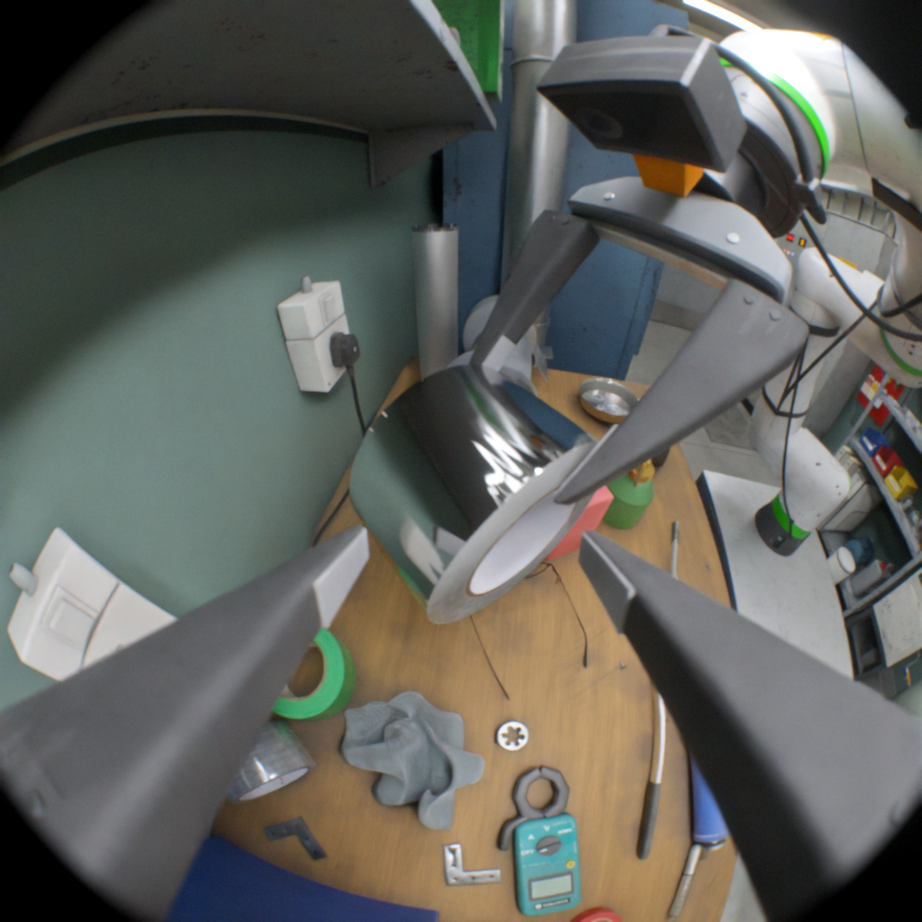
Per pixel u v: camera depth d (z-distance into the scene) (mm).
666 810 210
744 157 71
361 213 465
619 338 982
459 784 237
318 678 343
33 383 81
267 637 51
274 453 389
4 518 62
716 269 100
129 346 160
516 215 650
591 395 757
